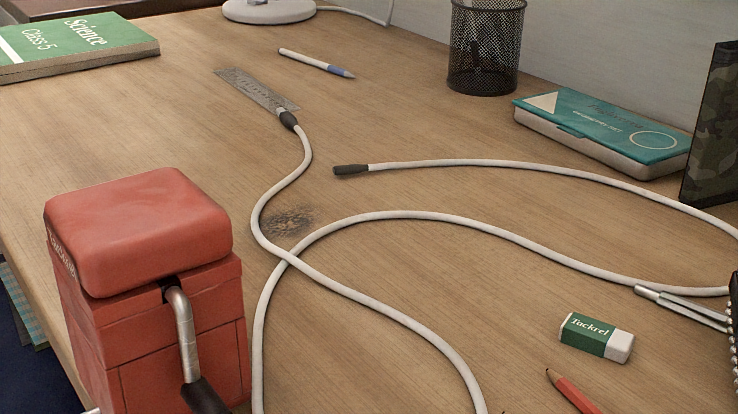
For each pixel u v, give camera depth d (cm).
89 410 36.7
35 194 58.2
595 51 78.2
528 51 85.9
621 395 39.0
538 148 67.3
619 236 53.6
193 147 66.6
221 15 108.2
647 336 43.5
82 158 64.2
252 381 39.0
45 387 76.1
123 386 32.9
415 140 68.6
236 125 71.2
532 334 43.5
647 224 55.2
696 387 39.6
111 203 33.3
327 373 40.3
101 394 34.6
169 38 97.4
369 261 50.3
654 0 70.9
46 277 48.1
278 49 91.4
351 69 86.7
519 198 58.7
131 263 30.6
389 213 55.2
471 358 41.6
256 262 50.0
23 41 88.0
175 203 33.4
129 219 32.0
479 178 61.7
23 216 55.1
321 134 69.5
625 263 50.4
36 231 53.2
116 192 34.2
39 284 47.4
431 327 44.0
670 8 69.8
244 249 51.4
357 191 59.4
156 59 89.3
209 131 69.8
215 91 79.6
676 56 70.7
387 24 101.4
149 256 31.0
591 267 48.9
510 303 46.2
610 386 39.7
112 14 99.6
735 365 39.6
